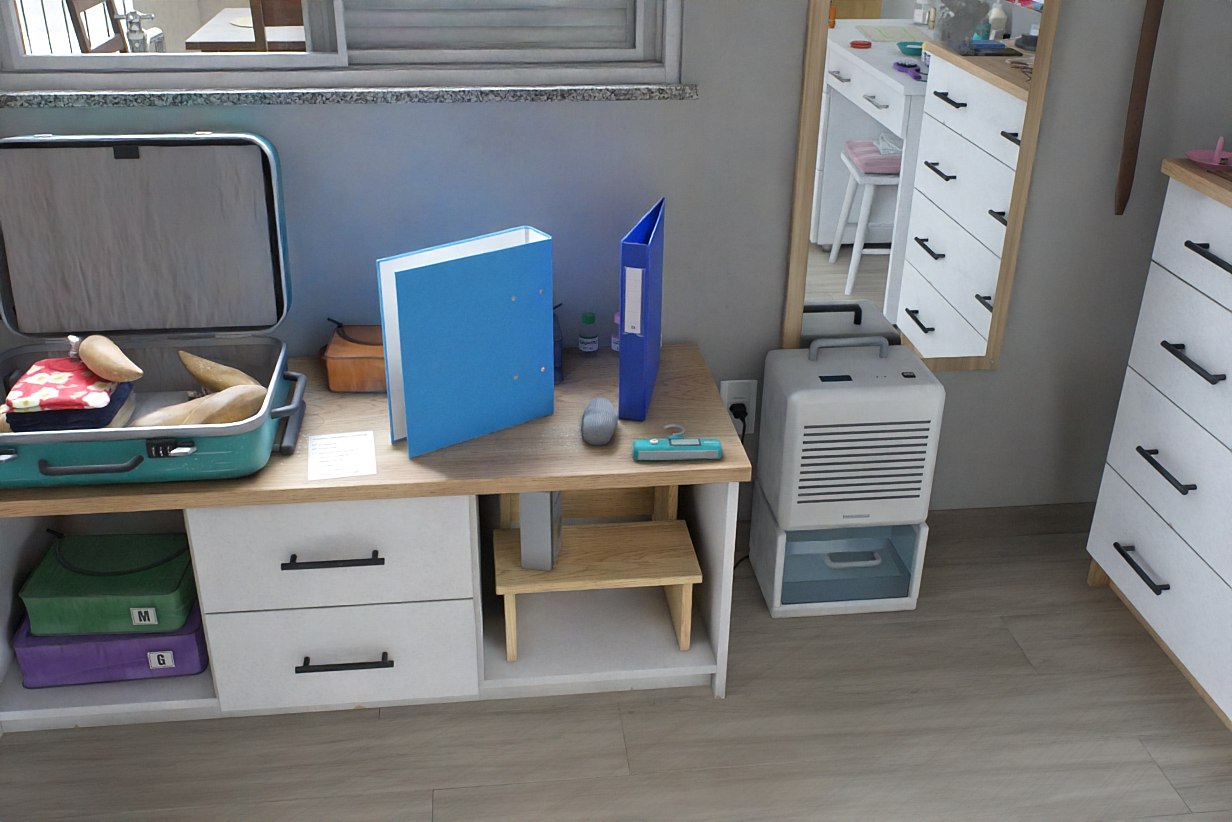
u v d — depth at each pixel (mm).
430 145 2122
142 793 1928
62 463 1779
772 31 2103
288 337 2252
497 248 1952
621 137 2156
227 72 2038
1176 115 2262
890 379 2206
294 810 1900
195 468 1808
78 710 1999
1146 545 2231
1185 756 2037
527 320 1951
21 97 1985
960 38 2124
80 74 2011
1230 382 1960
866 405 2170
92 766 1981
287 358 2254
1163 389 2154
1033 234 2338
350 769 1983
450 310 1853
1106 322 2447
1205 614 2055
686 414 2066
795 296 2314
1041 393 2505
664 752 2029
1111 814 1916
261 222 2037
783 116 2174
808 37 2095
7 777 1956
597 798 1933
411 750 2025
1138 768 2010
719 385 2406
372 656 1997
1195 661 2090
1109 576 2370
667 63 2119
